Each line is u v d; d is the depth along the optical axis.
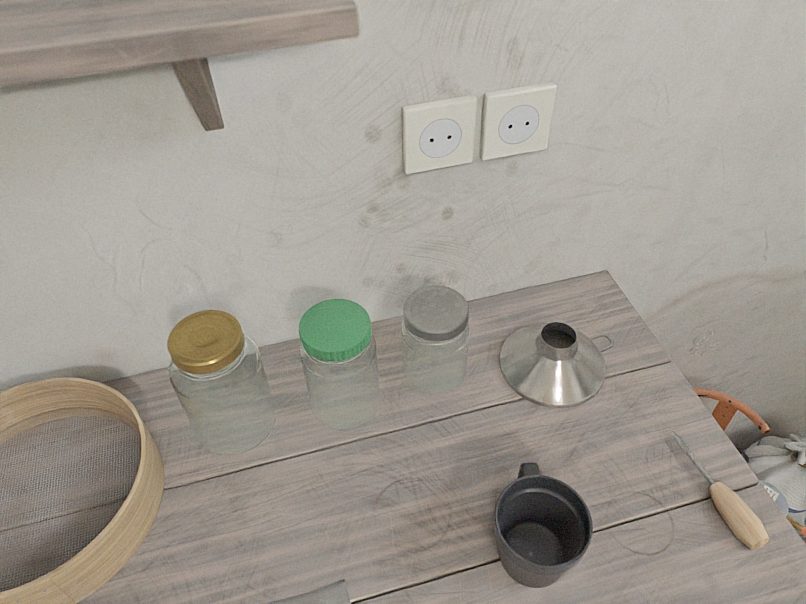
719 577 0.680
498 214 0.858
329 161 0.728
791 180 0.974
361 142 0.722
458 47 0.673
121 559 0.691
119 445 0.801
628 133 0.820
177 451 0.794
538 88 0.723
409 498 0.746
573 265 0.975
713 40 0.755
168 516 0.737
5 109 0.595
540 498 0.680
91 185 0.671
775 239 1.070
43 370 0.833
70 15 0.421
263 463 0.783
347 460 0.781
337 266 0.845
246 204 0.739
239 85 0.638
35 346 0.802
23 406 0.799
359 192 0.770
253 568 0.695
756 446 1.485
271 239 0.784
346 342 0.709
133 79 0.607
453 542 0.710
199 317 0.718
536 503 0.687
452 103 0.706
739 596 0.667
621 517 0.726
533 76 0.723
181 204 0.715
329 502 0.745
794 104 0.864
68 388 0.795
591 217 0.911
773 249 1.089
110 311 0.795
